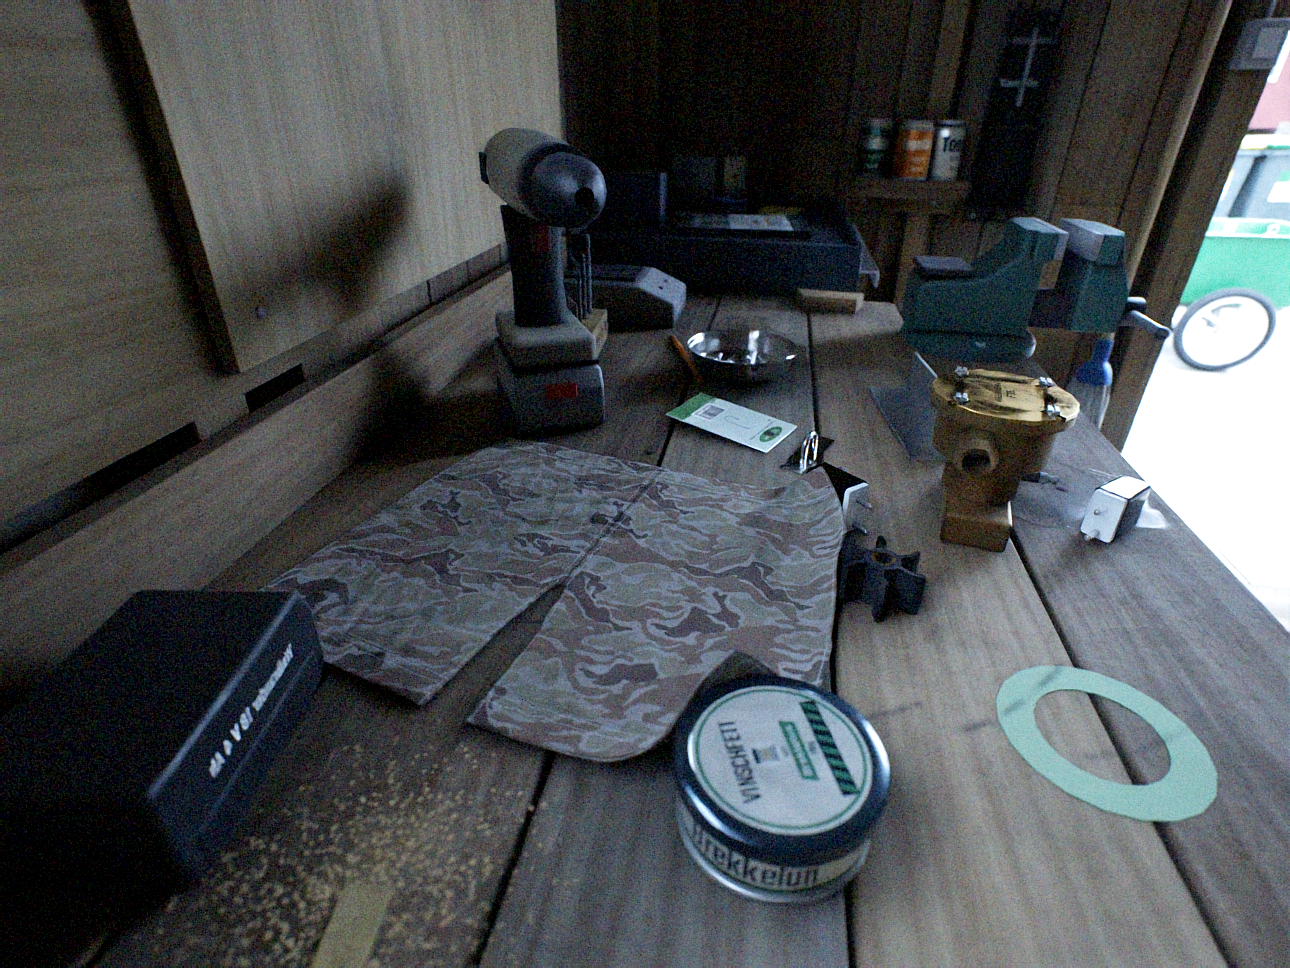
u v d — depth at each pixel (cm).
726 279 102.3
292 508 46.5
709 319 89.1
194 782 24.2
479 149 71.5
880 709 32.3
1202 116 133.5
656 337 81.9
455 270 82.5
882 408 63.3
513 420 58.0
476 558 42.1
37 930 23.5
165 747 23.7
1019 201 138.0
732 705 27.9
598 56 133.2
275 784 28.4
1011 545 44.5
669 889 24.8
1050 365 160.9
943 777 29.1
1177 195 138.9
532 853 25.9
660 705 32.0
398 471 52.2
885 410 62.9
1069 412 41.0
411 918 23.8
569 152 45.3
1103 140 138.7
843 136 146.8
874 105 142.2
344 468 52.0
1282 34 120.3
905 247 149.7
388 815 27.2
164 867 23.4
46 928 23.5
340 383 50.5
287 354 47.8
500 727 30.7
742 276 101.7
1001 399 42.6
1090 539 44.2
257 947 23.0
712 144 150.8
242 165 40.5
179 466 37.7
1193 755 30.2
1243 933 23.9
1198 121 134.6
